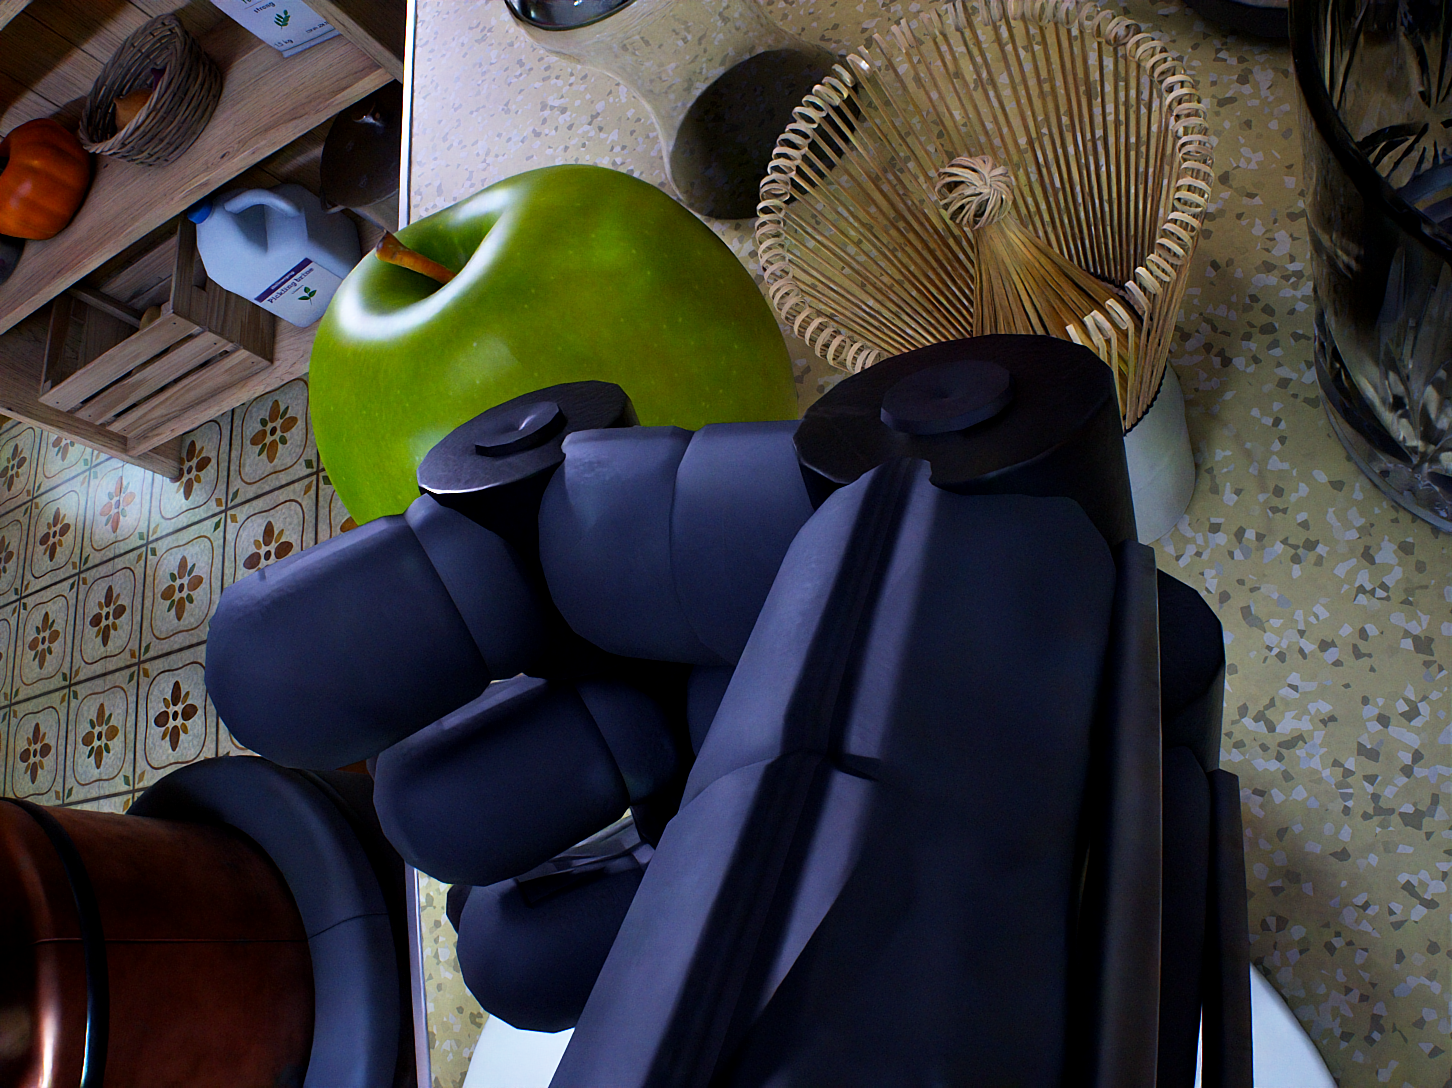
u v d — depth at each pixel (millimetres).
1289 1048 149
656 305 175
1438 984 156
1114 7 239
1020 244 128
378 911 581
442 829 57
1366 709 175
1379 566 180
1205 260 212
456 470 54
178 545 1844
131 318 1826
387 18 1086
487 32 348
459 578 51
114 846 522
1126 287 106
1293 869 173
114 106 1294
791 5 287
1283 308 201
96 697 1846
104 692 1837
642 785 61
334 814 618
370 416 176
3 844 475
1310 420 193
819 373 248
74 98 1407
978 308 143
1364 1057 158
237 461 1826
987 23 124
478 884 60
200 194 1235
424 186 338
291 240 1494
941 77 256
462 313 170
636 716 60
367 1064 540
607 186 183
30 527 2135
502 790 57
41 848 480
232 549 1764
